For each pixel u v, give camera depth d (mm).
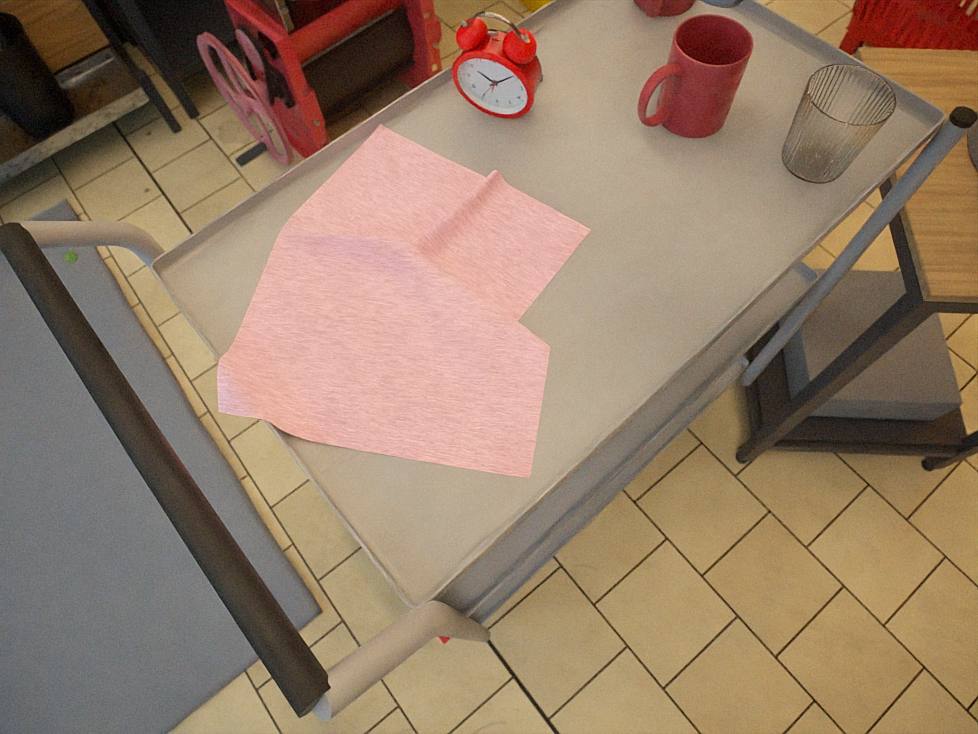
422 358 590
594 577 1330
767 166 671
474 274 627
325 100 1674
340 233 634
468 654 1277
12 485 1472
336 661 1282
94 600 1350
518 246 639
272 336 608
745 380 1281
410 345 596
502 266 630
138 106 1810
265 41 1490
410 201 671
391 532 523
